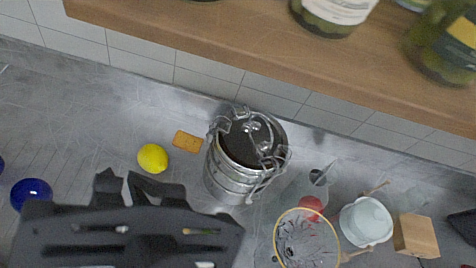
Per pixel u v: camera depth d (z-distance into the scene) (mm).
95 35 618
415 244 678
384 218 632
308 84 280
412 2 367
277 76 279
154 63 654
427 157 752
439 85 303
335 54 291
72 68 699
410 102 279
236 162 514
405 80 295
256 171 515
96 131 688
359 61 294
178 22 264
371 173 804
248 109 573
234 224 228
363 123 691
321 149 785
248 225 652
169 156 697
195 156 712
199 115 760
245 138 549
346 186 763
